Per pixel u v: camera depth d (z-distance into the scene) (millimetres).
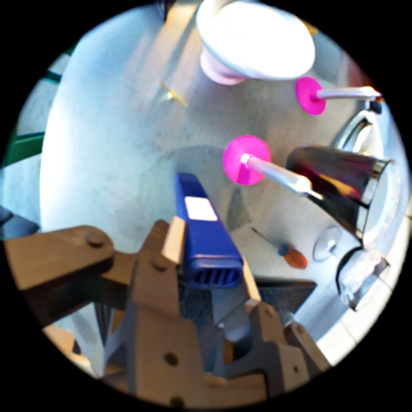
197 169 204
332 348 259
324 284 350
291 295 310
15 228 802
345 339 240
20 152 203
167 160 195
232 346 58
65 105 146
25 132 758
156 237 71
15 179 847
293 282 312
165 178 202
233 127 195
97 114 162
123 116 170
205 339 330
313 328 341
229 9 69
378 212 120
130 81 156
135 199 204
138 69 152
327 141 219
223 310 72
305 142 214
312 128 209
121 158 186
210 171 208
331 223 276
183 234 78
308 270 309
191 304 274
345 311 276
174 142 190
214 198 220
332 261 321
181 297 264
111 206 202
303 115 200
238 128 196
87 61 131
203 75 168
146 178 198
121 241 220
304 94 187
